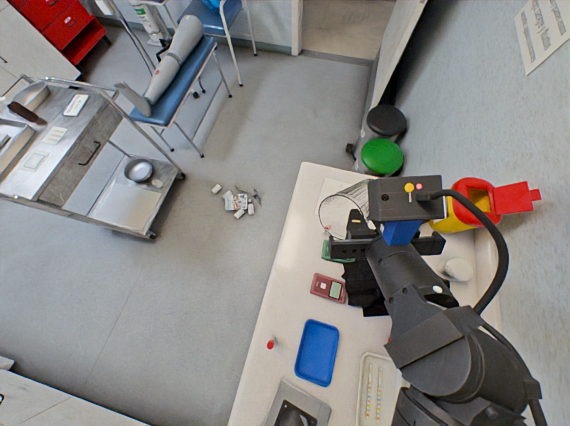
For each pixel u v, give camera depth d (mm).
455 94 959
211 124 1957
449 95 1009
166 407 1200
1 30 1559
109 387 1238
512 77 660
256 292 1418
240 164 1792
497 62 742
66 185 902
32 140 896
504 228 566
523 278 489
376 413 488
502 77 702
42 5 1790
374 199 216
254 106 2032
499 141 651
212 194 1691
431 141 1076
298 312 569
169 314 1376
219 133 1917
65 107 963
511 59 682
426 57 1419
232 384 1235
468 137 800
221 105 2042
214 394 1219
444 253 621
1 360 1230
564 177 456
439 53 1232
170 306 1393
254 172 1761
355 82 2132
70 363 1284
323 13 2573
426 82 1319
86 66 2277
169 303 1400
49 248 1548
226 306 1389
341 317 563
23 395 1064
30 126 893
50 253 1534
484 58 817
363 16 2539
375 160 1280
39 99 962
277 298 582
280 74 2190
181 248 1534
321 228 654
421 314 157
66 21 1962
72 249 1543
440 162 948
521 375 139
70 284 1453
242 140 1884
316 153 1822
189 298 1410
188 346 1308
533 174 524
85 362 1285
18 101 956
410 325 160
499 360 133
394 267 210
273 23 2067
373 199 219
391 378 511
